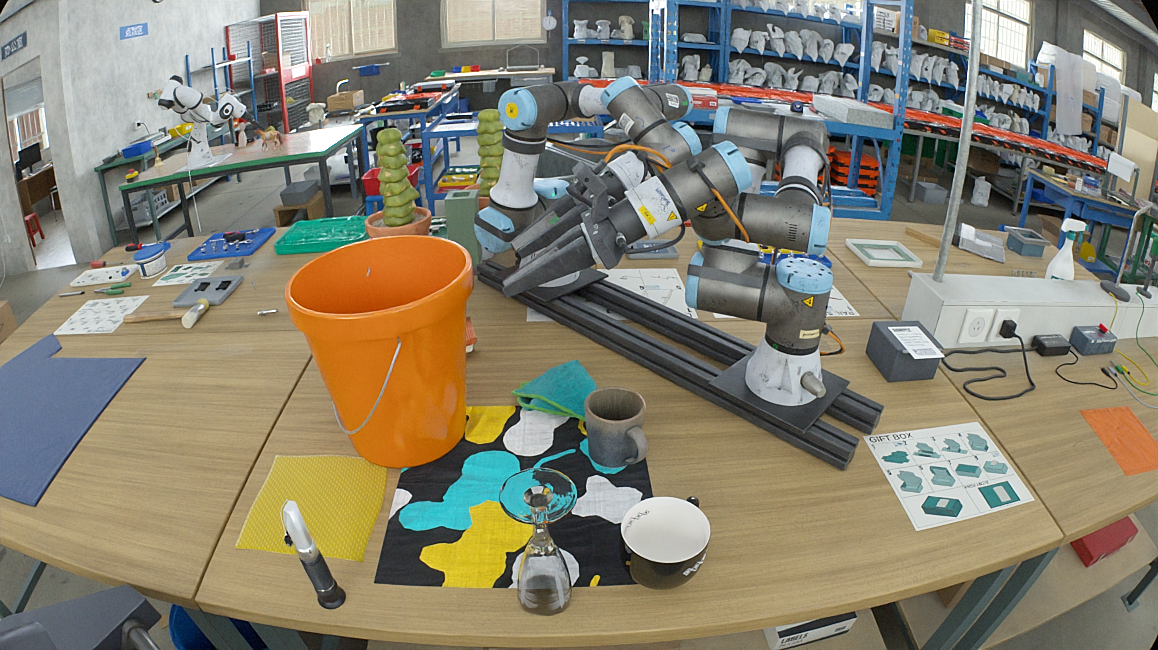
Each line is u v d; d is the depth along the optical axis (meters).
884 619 1.346
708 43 6.546
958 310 1.053
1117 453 0.746
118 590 0.483
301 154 2.953
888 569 0.637
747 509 0.754
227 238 1.648
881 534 0.691
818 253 0.680
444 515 0.748
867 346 1.080
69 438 0.801
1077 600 1.015
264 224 4.254
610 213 0.652
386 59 7.039
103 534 0.632
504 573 0.667
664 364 1.011
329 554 0.675
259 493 0.757
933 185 5.043
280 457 0.829
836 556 0.668
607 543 0.711
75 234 3.706
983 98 7.339
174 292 1.360
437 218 1.725
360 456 0.844
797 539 0.701
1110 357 1.048
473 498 0.778
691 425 0.915
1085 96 6.517
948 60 6.962
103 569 0.577
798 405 0.873
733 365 0.973
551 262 0.657
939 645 0.816
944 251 1.081
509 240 1.074
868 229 1.743
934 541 0.666
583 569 0.674
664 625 0.600
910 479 0.777
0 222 3.504
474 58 7.130
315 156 2.968
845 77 6.789
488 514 0.753
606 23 6.415
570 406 0.916
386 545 0.696
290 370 1.042
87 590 1.264
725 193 0.634
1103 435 0.799
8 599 1.093
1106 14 6.016
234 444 0.848
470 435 0.894
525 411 0.947
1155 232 3.960
